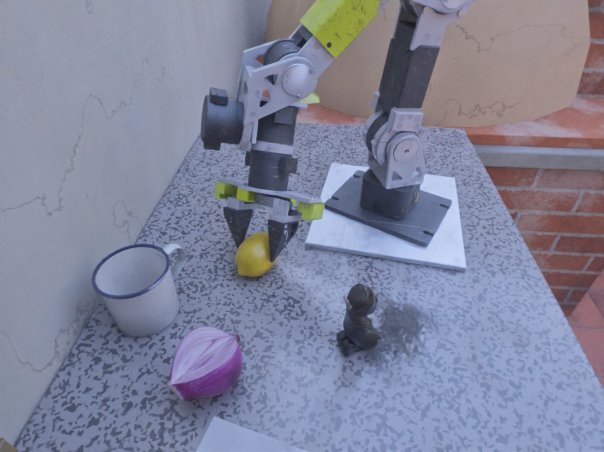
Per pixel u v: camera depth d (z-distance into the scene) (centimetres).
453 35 88.5
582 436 38.5
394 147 53.5
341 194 66.8
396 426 39.2
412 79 48.6
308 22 44.7
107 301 43.0
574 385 42.6
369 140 56.2
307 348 46.0
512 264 56.7
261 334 47.5
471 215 65.5
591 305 156.0
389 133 53.0
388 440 38.2
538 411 40.4
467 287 53.3
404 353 45.5
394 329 48.0
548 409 40.6
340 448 37.6
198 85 86.8
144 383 42.6
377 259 57.4
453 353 45.5
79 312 47.7
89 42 47.3
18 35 36.6
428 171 76.1
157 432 38.7
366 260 57.2
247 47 134.7
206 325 48.4
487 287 53.3
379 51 93.0
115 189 54.6
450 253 57.0
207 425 39.2
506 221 64.3
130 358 44.9
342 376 43.3
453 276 54.9
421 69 48.1
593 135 94.3
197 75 85.8
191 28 80.9
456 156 80.6
